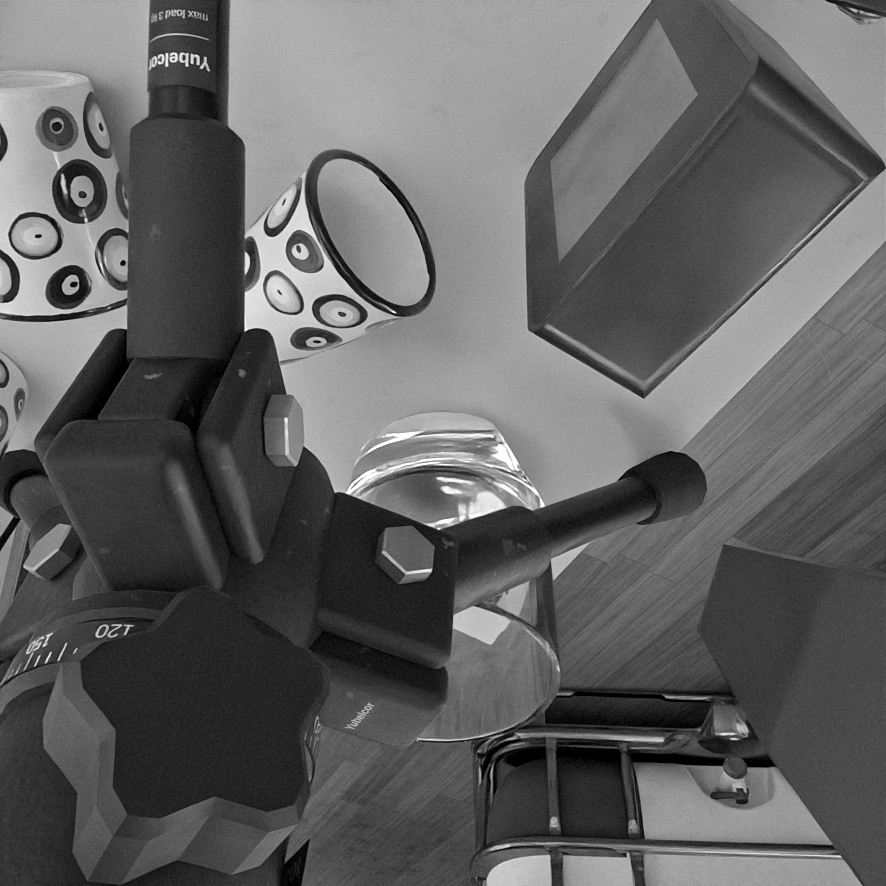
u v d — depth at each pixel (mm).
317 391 301
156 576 149
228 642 112
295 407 164
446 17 216
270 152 243
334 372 295
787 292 265
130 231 159
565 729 1615
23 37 224
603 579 1470
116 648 104
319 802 2107
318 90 230
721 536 1379
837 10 210
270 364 163
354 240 255
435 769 1962
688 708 1730
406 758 1934
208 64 161
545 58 222
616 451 313
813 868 1431
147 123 157
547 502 334
